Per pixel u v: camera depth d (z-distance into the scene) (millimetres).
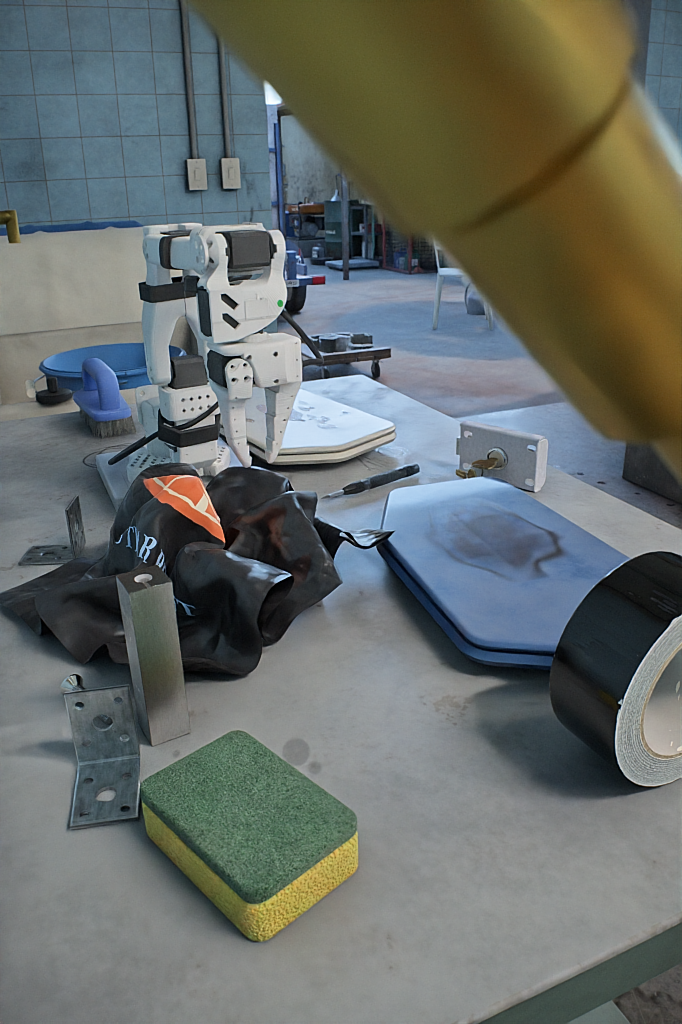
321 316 7151
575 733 413
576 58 53
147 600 419
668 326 68
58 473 887
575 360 73
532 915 341
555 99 54
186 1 56
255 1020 299
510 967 318
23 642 559
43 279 1975
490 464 796
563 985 334
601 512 751
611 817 393
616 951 324
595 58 54
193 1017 300
